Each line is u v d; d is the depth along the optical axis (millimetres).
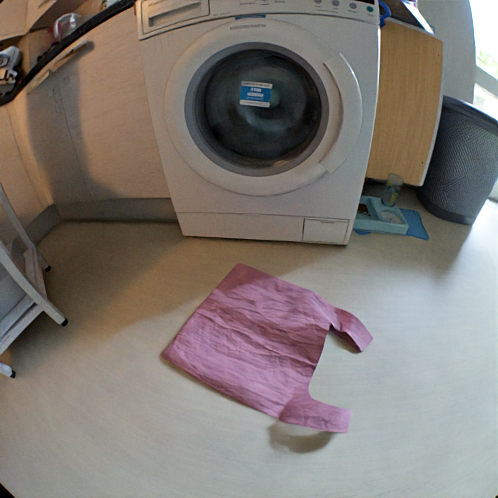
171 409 359
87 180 739
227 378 407
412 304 519
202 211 692
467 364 330
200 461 270
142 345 480
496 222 799
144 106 519
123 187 742
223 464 268
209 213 699
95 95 483
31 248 585
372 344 452
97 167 689
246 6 271
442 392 304
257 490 219
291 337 467
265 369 432
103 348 460
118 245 796
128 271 684
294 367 432
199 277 656
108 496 141
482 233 730
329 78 346
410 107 586
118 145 618
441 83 463
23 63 440
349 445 277
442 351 387
